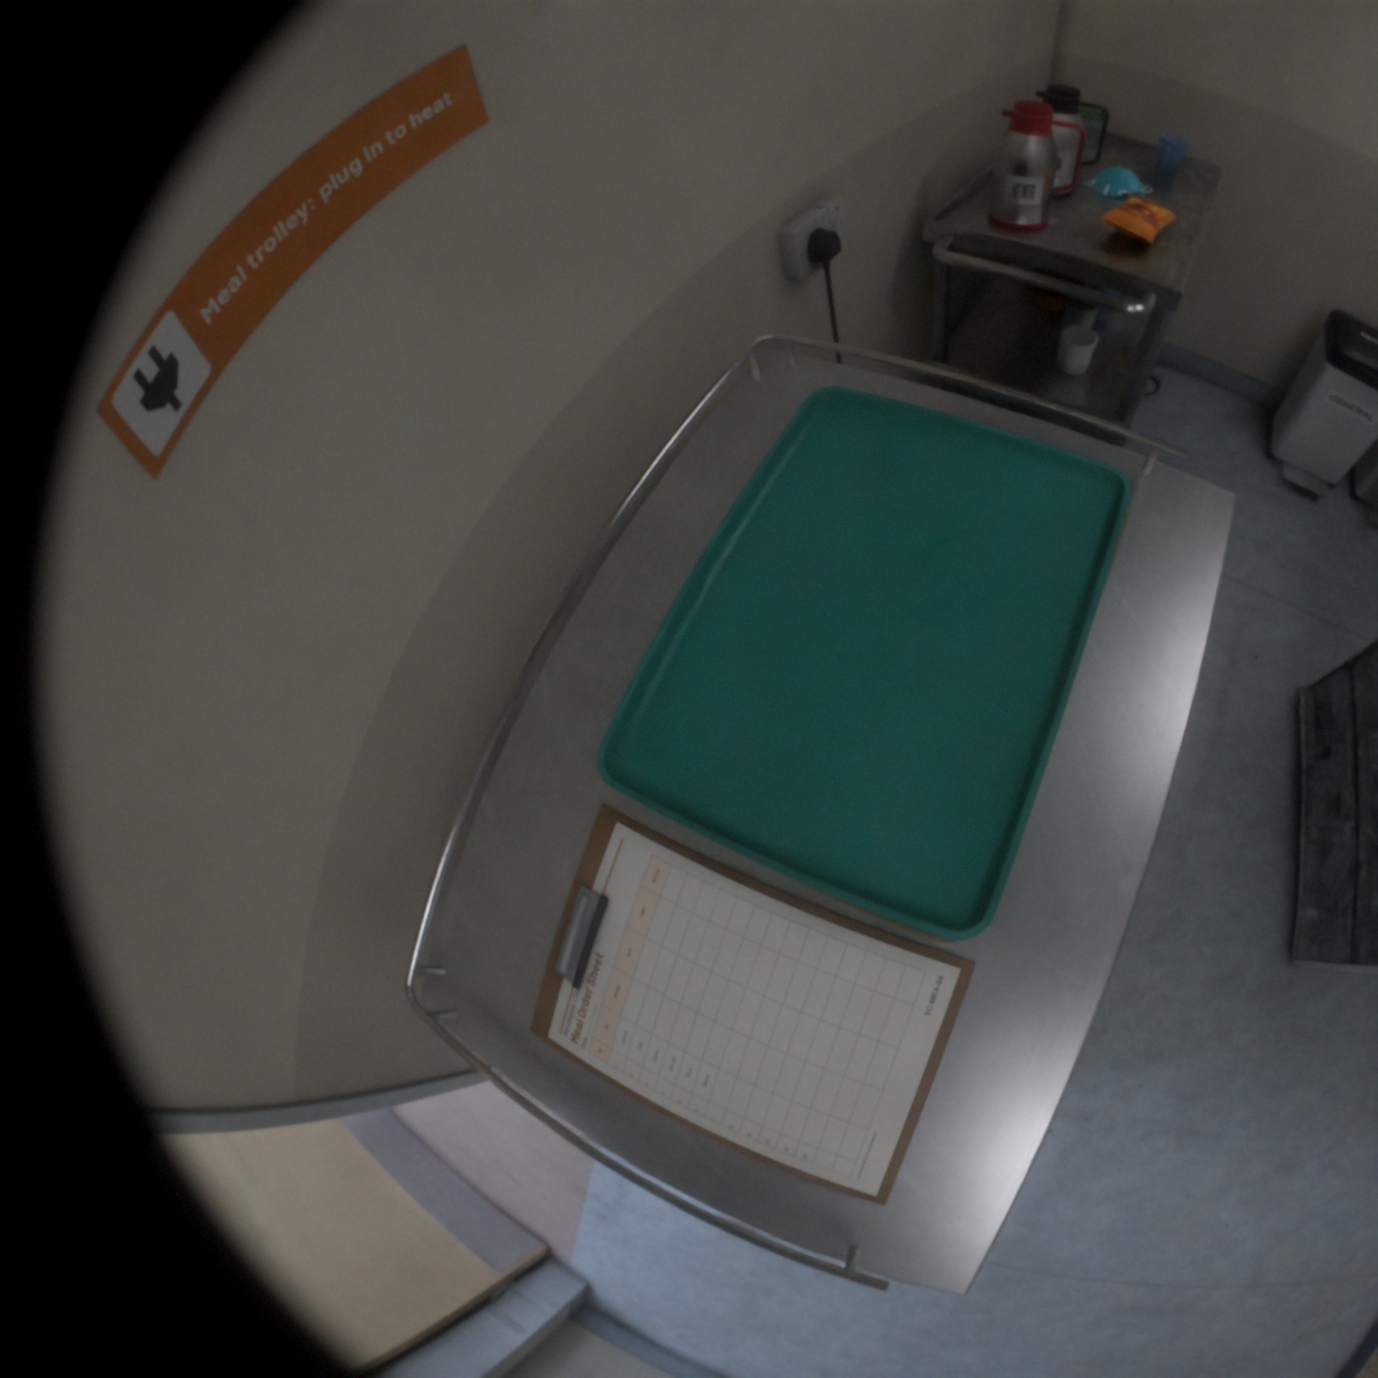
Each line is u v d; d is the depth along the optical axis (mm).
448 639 412
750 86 423
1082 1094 1184
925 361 1227
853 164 697
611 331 472
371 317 212
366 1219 366
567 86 240
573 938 381
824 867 416
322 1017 246
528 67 193
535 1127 964
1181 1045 1240
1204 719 1554
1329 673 1444
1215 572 564
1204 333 1866
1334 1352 770
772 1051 378
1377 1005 1283
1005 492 547
